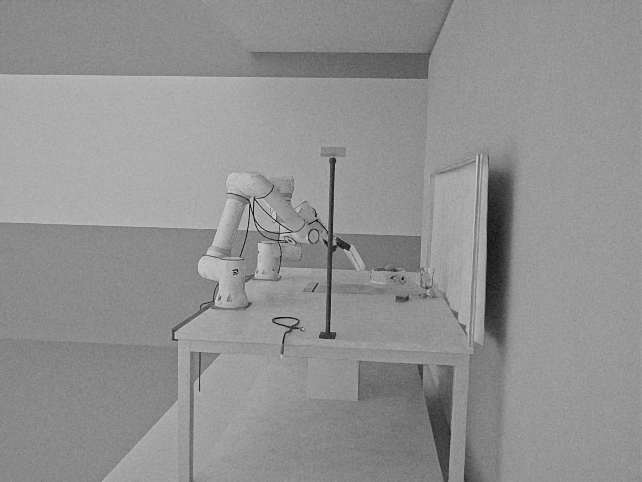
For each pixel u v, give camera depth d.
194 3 5.791
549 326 1.620
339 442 2.645
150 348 8.170
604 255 1.257
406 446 2.622
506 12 2.300
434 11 4.334
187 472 2.227
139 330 6.133
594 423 1.280
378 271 3.438
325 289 3.171
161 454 3.024
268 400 3.146
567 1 1.561
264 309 2.620
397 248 5.828
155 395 8.223
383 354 2.115
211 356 8.104
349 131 5.769
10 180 6.113
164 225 6.012
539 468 1.667
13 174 6.104
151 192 5.994
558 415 1.520
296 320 2.418
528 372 1.814
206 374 4.333
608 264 1.235
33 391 8.377
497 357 2.250
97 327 6.170
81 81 5.957
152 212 6.011
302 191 5.860
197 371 8.140
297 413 2.974
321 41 5.299
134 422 8.285
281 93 5.794
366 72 5.706
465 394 2.099
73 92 5.974
